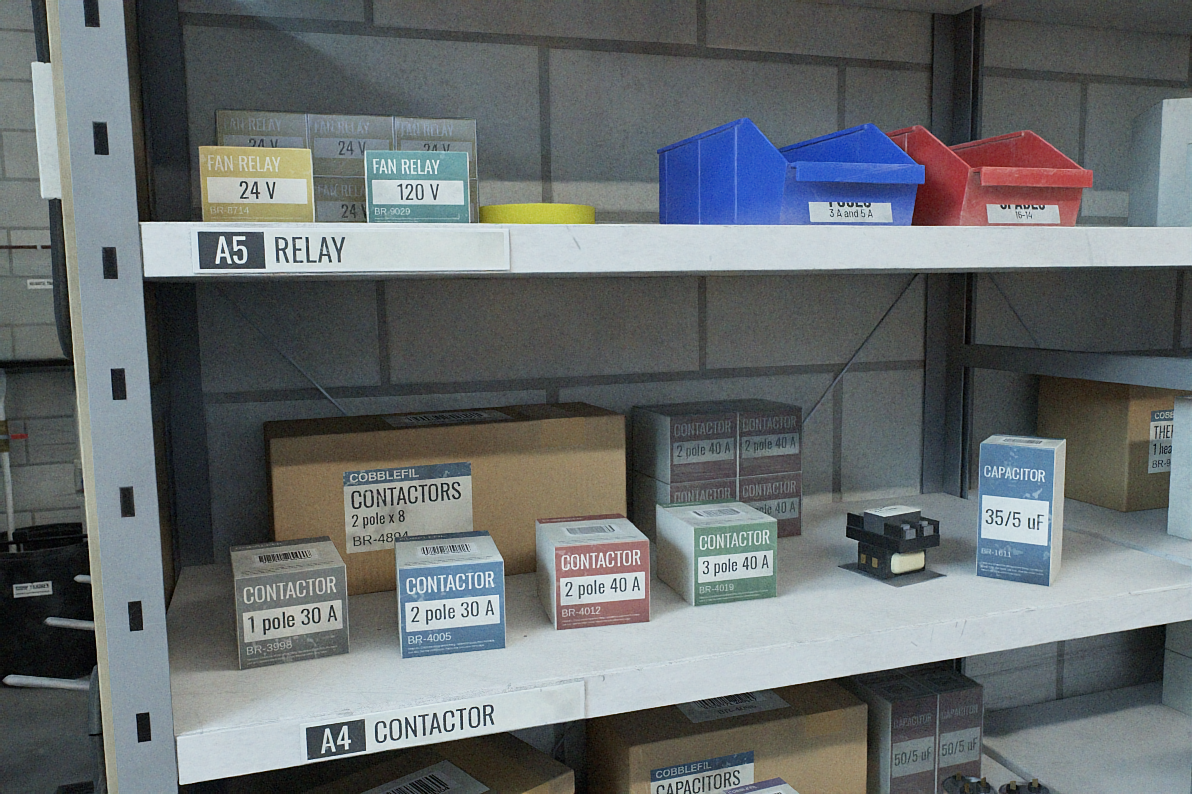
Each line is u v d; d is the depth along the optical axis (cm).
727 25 117.4
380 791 93.2
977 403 135.2
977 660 140.1
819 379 126.7
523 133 111.0
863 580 94.4
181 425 101.8
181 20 98.7
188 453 102.3
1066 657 145.5
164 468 97.2
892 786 114.4
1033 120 133.3
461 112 108.5
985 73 130.1
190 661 76.5
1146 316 143.4
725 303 121.4
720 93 118.1
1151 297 143.4
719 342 121.7
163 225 60.1
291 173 67.4
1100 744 130.2
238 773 65.1
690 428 104.6
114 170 58.8
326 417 107.3
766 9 118.8
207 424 103.5
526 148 111.3
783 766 108.0
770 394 124.6
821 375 126.8
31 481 407.2
